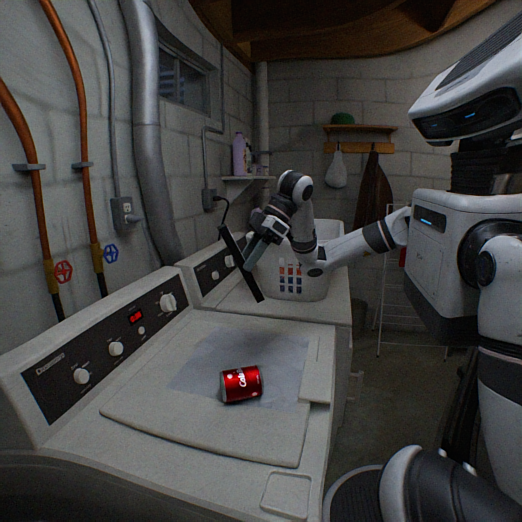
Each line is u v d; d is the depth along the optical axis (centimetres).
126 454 49.1
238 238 164.3
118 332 75.8
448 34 189.2
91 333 67.5
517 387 30.1
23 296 64.5
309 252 80.6
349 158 232.9
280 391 65.2
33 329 67.5
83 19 77.1
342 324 99.9
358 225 232.1
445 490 14.5
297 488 42.8
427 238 52.9
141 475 44.9
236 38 159.0
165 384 68.1
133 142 102.3
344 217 248.1
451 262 42.8
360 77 209.2
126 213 96.5
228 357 78.2
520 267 29.2
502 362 30.8
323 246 88.2
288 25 149.1
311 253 80.5
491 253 32.0
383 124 216.8
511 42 39.3
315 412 60.9
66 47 67.7
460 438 67.7
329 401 59.6
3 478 53.7
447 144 49.4
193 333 91.0
